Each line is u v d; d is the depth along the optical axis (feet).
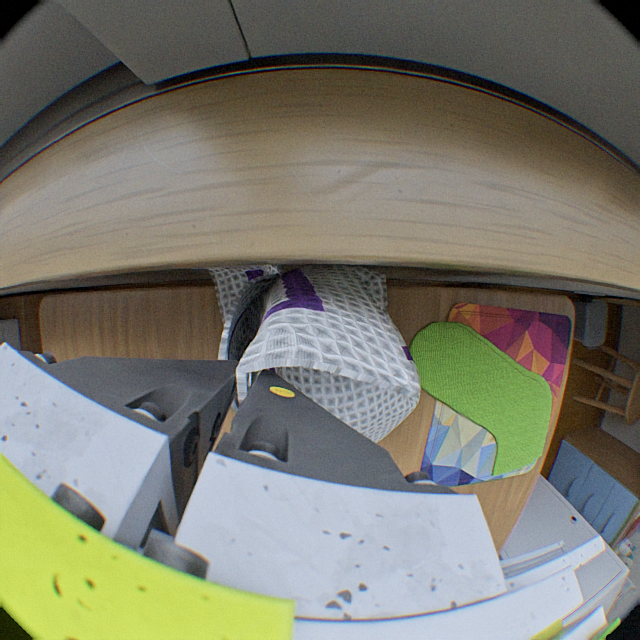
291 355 0.293
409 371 0.390
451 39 0.196
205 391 0.199
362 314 0.477
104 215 0.311
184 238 0.314
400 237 0.309
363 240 0.311
